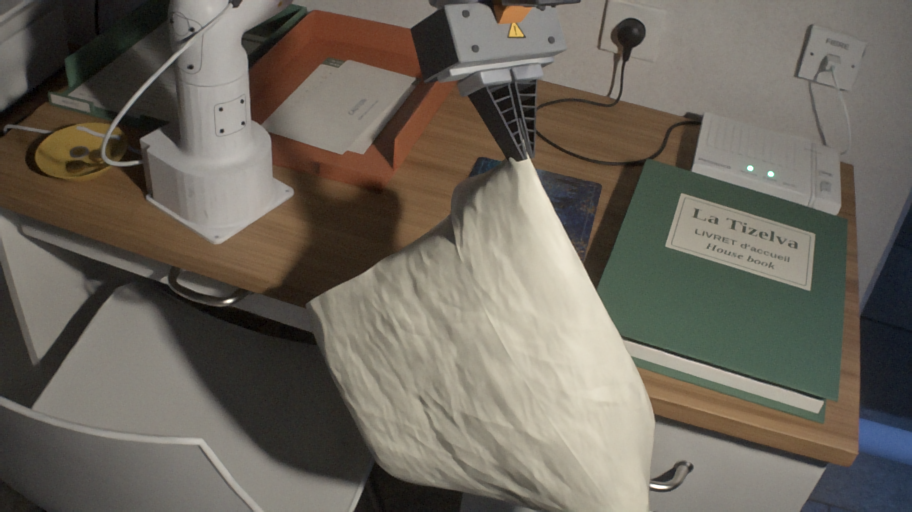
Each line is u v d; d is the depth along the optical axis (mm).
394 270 806
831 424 867
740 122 1232
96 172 1046
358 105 1230
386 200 1085
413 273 791
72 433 729
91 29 1581
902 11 1106
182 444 727
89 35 1591
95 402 1170
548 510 827
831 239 1042
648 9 1224
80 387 1179
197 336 1289
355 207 1070
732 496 976
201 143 968
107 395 1183
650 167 1121
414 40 701
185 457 740
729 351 884
